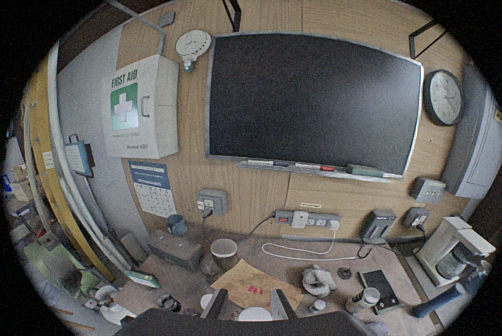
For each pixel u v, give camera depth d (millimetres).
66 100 564
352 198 529
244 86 408
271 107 428
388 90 324
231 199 613
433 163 393
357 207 542
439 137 342
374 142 414
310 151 469
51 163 436
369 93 347
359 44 271
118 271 955
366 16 211
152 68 309
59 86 512
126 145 443
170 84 401
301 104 409
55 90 296
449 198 428
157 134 420
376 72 307
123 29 301
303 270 488
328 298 357
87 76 468
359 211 548
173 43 354
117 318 395
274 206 596
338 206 553
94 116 587
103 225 1181
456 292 121
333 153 458
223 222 679
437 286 254
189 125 503
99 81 482
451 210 449
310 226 616
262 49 341
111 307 431
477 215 399
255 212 624
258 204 604
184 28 320
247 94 419
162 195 675
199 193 567
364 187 501
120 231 1099
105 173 767
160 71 333
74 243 739
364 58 294
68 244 853
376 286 353
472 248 186
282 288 412
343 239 675
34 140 394
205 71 406
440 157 372
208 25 314
